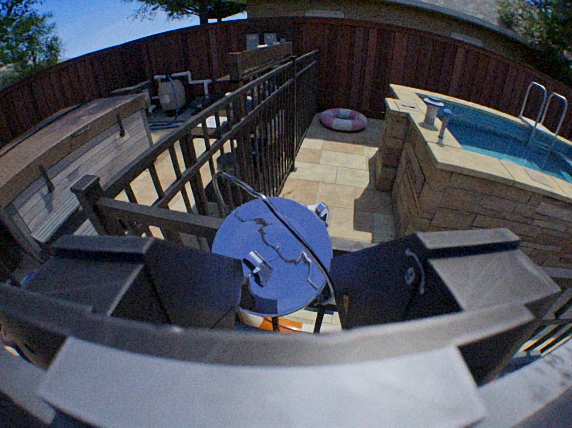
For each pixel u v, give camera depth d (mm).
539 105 3013
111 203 460
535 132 2389
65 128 1900
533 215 1284
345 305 91
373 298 62
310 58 2973
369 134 3796
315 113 4356
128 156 2659
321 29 3559
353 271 82
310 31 3624
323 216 172
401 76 3762
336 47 3734
